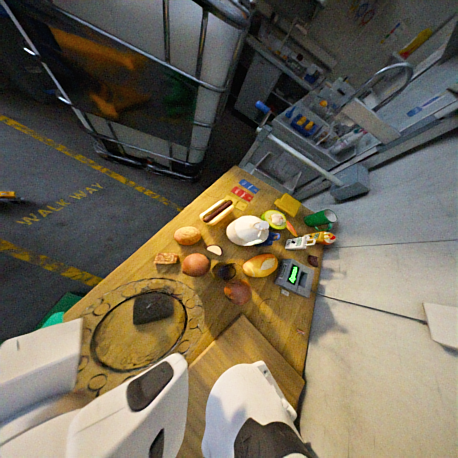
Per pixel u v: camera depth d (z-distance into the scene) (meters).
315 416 0.288
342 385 0.289
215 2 0.439
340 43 1.725
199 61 0.578
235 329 0.325
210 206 0.458
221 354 0.295
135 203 1.208
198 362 0.277
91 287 0.885
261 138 0.566
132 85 0.677
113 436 0.063
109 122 0.903
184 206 1.368
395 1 1.402
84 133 1.313
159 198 1.309
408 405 0.223
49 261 0.866
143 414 0.073
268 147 1.098
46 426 0.063
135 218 1.156
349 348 0.319
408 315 0.287
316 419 0.284
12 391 0.073
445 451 0.184
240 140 2.233
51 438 0.060
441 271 0.294
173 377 0.094
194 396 0.255
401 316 0.293
